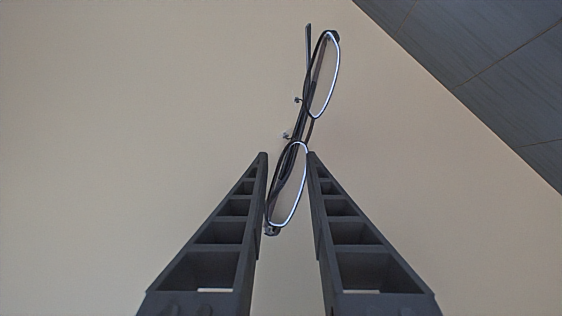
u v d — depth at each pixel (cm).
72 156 17.5
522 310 14.4
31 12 19.2
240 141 16.8
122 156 17.2
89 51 18.5
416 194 15.7
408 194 15.7
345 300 6.6
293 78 17.2
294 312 15.2
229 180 16.5
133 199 16.8
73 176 17.3
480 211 15.3
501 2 18.4
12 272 16.6
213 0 18.4
